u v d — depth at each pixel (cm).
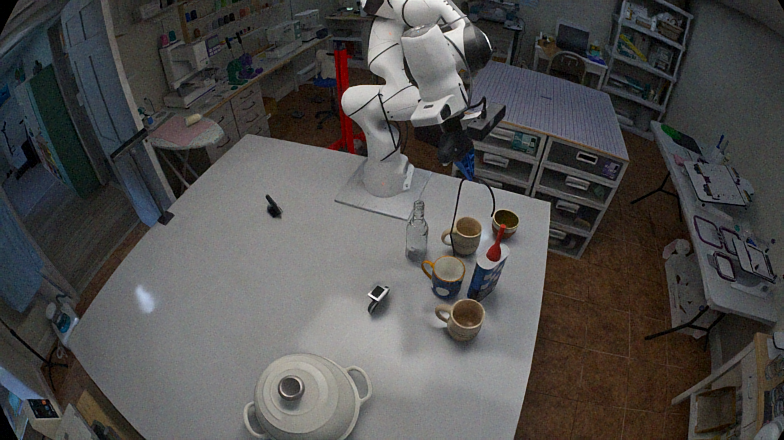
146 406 65.6
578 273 207.8
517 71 228.7
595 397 148.2
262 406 60.3
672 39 250.8
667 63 274.3
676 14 250.2
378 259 104.6
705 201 138.8
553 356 168.7
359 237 110.7
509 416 70.6
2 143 291.9
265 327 87.4
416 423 70.5
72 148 228.1
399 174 118.5
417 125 62.3
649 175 288.0
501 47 391.8
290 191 126.3
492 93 197.4
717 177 146.8
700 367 146.3
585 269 209.9
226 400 71.4
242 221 115.3
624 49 287.7
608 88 326.0
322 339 85.8
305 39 308.2
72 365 140.0
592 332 176.9
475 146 189.9
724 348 137.4
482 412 71.8
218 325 86.6
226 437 64.4
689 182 163.0
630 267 209.2
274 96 368.2
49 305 135.3
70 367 138.3
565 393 152.5
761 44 106.3
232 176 133.4
